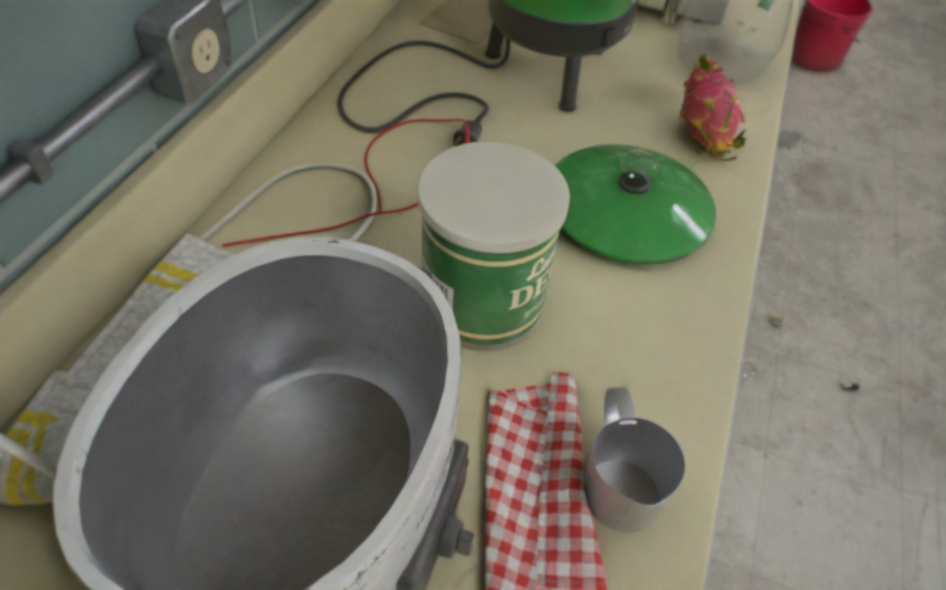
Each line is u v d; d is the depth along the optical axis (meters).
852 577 1.546
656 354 0.754
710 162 0.967
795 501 1.653
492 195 0.659
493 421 0.678
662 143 0.988
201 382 0.595
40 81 0.606
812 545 1.587
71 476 0.448
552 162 0.947
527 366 0.734
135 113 0.722
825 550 1.582
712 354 0.758
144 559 0.535
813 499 1.659
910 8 3.246
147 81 0.692
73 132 0.626
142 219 0.745
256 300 0.604
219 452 0.615
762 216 0.904
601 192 0.857
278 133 0.950
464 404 0.700
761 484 1.675
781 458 1.723
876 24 3.131
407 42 1.100
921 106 2.738
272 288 0.605
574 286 0.808
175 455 0.586
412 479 0.460
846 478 1.699
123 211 0.715
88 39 0.640
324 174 0.903
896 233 2.266
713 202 0.886
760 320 1.999
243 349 0.624
